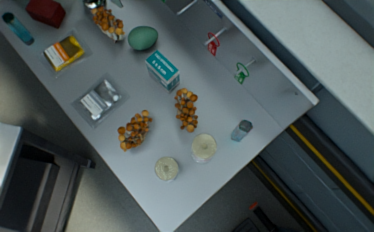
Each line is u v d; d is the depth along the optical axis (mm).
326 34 653
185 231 1618
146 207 817
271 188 1587
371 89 625
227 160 844
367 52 644
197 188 828
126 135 819
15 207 1338
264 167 1348
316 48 646
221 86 893
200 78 899
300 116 738
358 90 625
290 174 1215
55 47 899
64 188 1454
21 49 921
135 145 794
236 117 872
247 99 884
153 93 889
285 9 667
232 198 1656
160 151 850
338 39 650
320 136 789
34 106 1775
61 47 899
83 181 1678
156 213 813
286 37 652
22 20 943
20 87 1802
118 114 875
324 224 1288
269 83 752
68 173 1470
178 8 893
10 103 1780
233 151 850
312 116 796
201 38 903
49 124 1751
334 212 1109
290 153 1076
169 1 911
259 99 859
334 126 746
